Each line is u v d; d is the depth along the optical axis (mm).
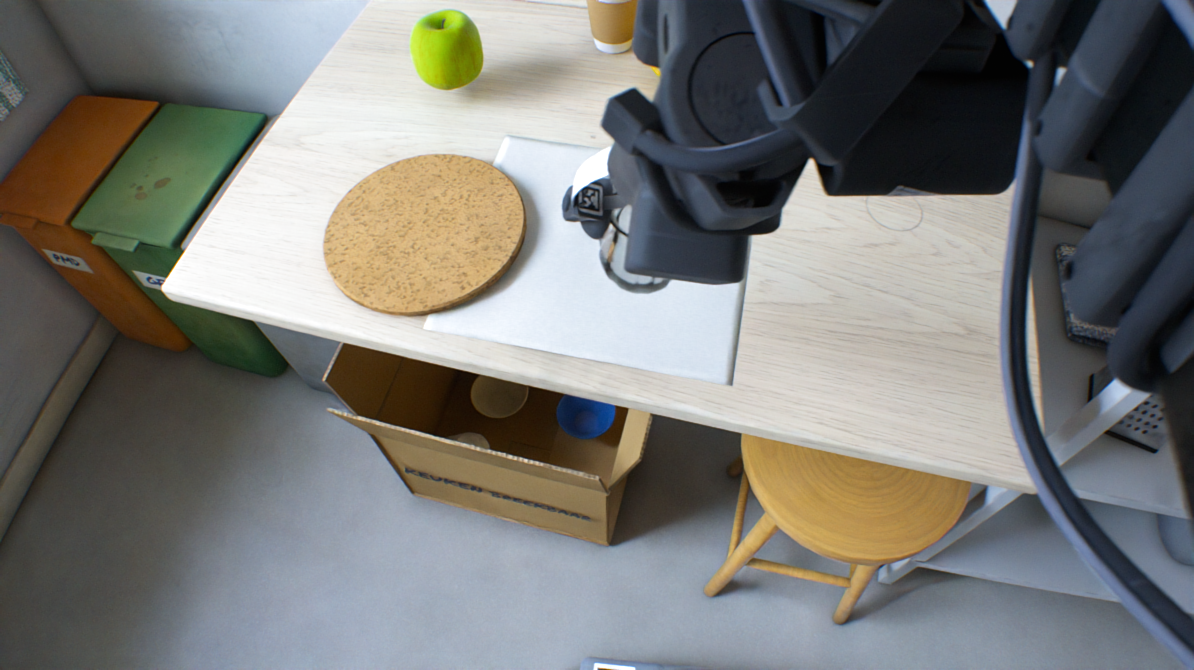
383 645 1142
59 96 1178
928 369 565
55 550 1205
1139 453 763
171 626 1143
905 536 790
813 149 158
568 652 1141
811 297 603
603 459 1314
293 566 1210
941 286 610
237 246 637
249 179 683
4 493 1204
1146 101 95
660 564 1220
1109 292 96
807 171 682
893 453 528
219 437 1342
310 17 998
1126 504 743
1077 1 118
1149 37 91
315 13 990
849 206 659
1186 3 71
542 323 588
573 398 1343
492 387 1373
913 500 813
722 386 558
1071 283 103
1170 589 1010
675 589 1197
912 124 159
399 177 665
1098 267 96
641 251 244
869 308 597
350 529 1249
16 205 1049
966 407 547
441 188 656
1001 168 172
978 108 157
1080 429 648
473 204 644
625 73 761
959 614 1161
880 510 807
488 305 599
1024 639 1131
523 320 590
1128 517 1081
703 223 211
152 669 1100
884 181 175
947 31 147
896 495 817
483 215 637
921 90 157
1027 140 145
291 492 1285
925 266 622
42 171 1092
